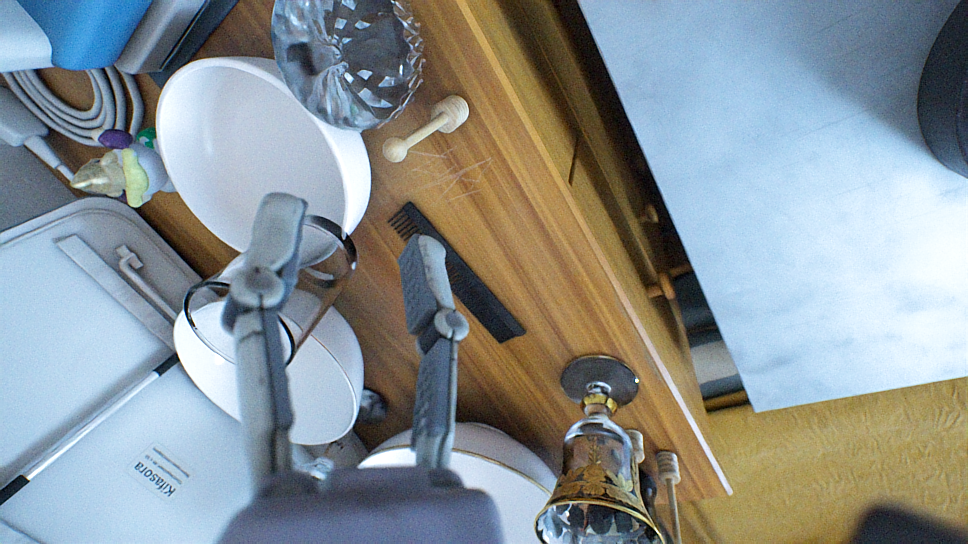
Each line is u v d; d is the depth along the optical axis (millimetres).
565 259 347
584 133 543
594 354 392
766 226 399
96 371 369
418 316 138
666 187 402
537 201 326
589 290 357
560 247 342
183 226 428
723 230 410
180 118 314
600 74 1025
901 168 350
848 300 418
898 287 400
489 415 472
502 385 442
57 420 344
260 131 340
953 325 407
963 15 284
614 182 611
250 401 90
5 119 368
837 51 320
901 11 301
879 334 429
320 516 72
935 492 686
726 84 348
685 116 367
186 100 307
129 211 416
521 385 435
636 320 365
